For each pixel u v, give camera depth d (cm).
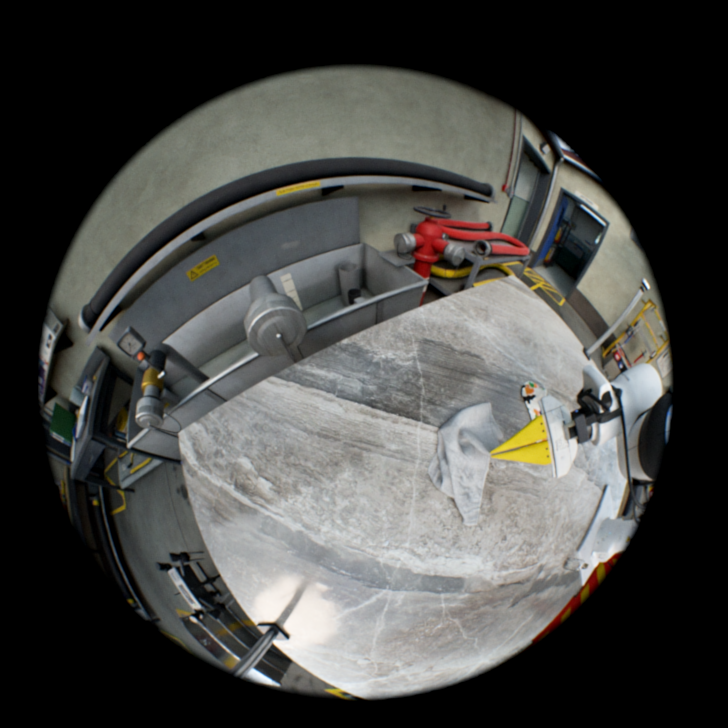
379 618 15.9
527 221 162.2
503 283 60.7
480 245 85.6
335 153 49.5
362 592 19.8
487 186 70.6
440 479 28.7
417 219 110.6
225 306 91.2
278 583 20.3
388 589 19.8
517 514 23.3
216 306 87.2
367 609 17.4
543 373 38.6
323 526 27.0
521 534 20.6
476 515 25.1
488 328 46.9
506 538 21.2
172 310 69.4
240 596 16.7
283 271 96.1
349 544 25.2
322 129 32.5
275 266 91.9
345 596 19.3
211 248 60.8
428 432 34.4
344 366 42.5
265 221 66.4
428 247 86.9
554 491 23.1
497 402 36.0
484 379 39.0
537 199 107.3
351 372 41.7
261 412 38.1
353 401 38.4
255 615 14.2
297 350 75.0
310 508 28.7
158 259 35.5
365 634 13.2
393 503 28.6
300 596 19.0
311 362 43.6
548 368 39.3
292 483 31.0
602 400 8.9
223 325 99.9
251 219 65.3
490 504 25.9
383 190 81.0
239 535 25.1
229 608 42.2
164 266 52.1
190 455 33.0
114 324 44.2
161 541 59.5
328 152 47.8
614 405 7.3
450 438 30.0
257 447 34.4
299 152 42.6
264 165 41.9
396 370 41.4
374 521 27.2
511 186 82.2
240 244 69.2
